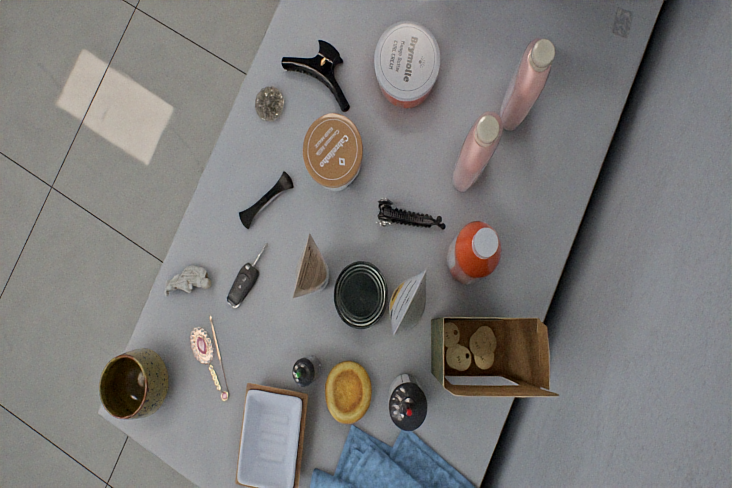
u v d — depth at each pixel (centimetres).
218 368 84.5
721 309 42.6
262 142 88.1
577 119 85.6
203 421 83.7
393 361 83.1
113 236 179.2
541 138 85.6
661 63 83.9
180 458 83.3
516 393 55.3
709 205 51.1
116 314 176.2
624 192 77.2
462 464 80.8
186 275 85.1
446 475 80.2
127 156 182.0
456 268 76.1
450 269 81.8
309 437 82.5
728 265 44.0
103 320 176.2
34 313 177.8
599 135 85.1
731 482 34.2
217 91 182.7
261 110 87.6
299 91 88.7
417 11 89.1
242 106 89.0
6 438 173.7
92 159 182.6
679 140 64.6
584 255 84.3
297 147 87.7
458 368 82.1
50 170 183.0
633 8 87.1
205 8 186.3
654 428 45.3
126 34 187.0
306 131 87.9
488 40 87.9
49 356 175.9
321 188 86.7
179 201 179.2
